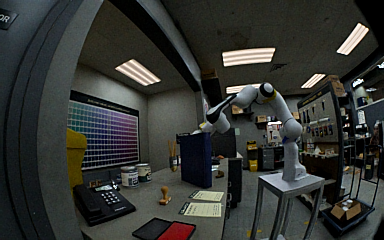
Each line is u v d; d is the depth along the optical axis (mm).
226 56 2198
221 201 463
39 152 198
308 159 1500
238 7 1003
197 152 717
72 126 1882
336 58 885
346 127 1492
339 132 664
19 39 127
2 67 107
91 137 2248
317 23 553
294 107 3648
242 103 722
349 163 1183
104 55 1970
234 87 3697
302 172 549
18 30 109
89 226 285
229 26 1400
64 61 250
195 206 447
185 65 1410
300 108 1685
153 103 4114
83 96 2097
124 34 1557
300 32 960
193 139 750
